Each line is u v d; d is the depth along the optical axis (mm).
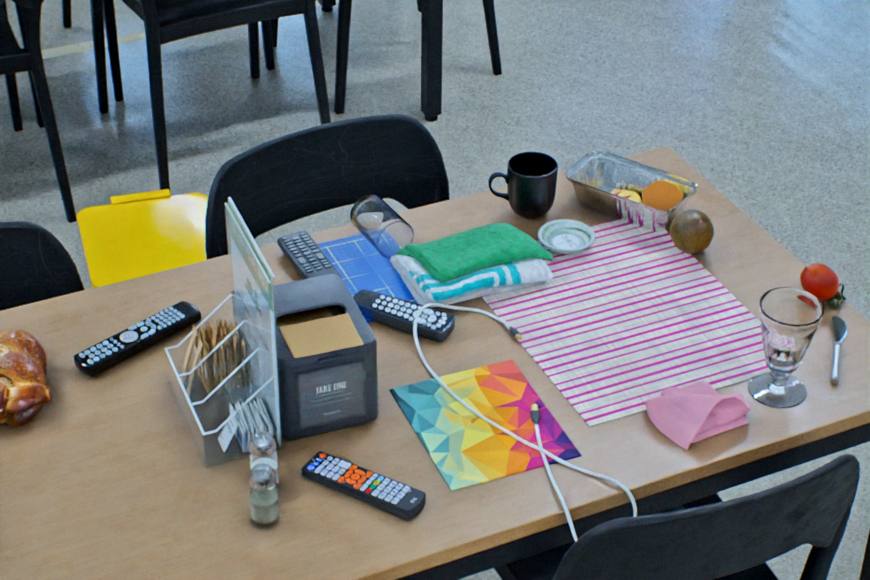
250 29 4860
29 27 4069
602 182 3110
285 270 2883
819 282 2778
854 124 4795
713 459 2503
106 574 2299
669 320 2777
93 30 4630
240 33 5203
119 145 4656
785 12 5362
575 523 2449
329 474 2440
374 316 2759
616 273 2884
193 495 2428
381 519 2392
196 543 2349
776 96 4921
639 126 4772
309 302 2551
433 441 2525
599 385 2638
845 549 3414
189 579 2293
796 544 2497
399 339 2730
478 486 2449
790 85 4976
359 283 2850
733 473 2548
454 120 4788
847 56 5127
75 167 4561
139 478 2455
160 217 3572
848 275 4192
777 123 4795
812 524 2486
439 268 2794
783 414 2589
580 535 2468
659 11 5358
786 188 4516
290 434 2515
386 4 5376
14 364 2553
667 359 2693
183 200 3627
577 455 2503
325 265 2854
